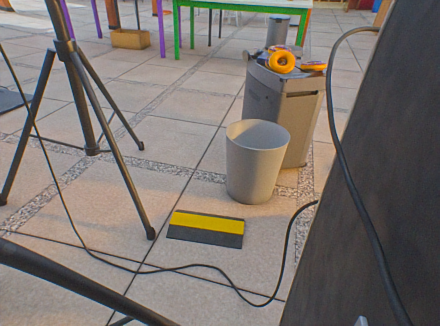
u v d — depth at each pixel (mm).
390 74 218
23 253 374
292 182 1367
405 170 164
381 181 194
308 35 4410
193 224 1075
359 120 274
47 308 839
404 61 199
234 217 1149
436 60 160
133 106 2011
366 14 6436
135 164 1437
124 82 2394
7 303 855
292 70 1242
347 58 3342
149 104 2051
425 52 174
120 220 1120
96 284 453
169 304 855
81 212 1148
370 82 264
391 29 241
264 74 1202
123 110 1949
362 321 179
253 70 1292
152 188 1286
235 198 1231
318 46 3813
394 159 180
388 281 138
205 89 2355
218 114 1966
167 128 1766
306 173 1434
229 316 834
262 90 1239
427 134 149
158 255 994
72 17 4722
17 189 1249
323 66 1189
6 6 4425
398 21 231
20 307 844
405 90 186
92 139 1098
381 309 164
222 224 1081
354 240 225
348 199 260
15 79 733
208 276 936
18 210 1149
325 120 1950
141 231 1078
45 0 834
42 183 1287
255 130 1258
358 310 195
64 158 1453
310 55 3406
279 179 1382
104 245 1020
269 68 1203
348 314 211
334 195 314
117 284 901
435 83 154
